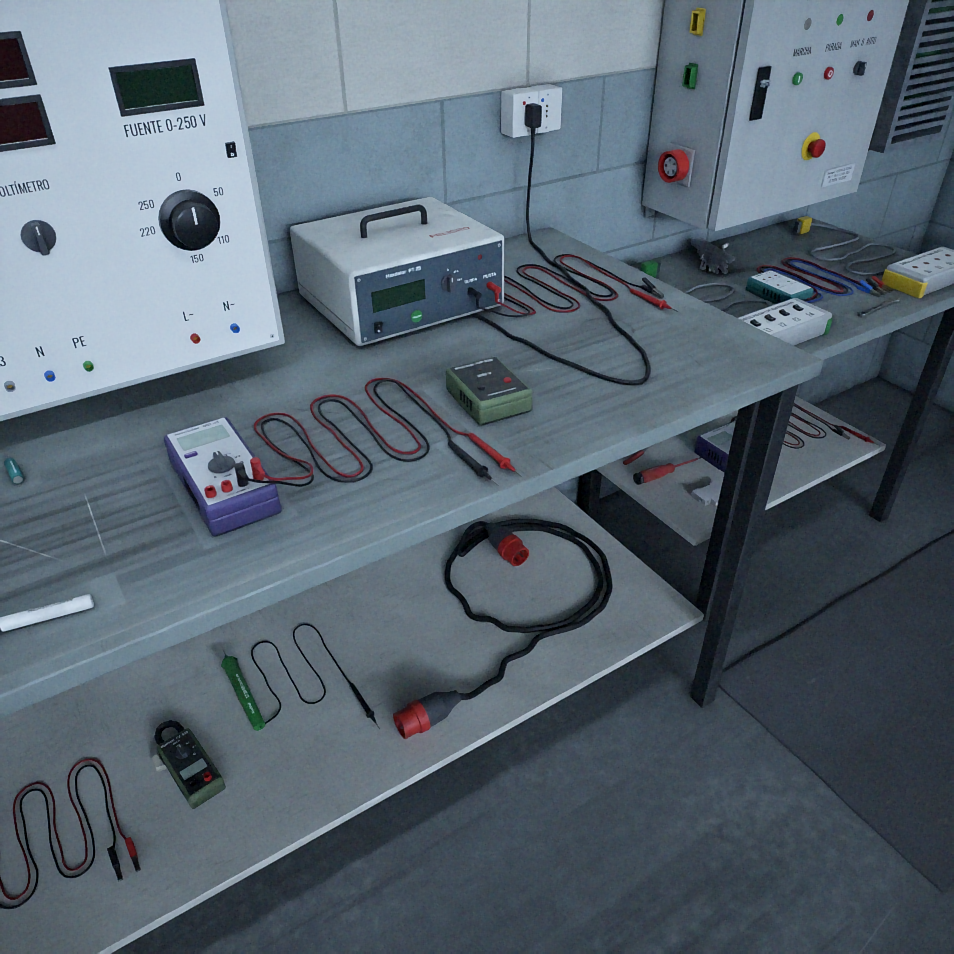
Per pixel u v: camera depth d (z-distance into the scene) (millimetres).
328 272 1340
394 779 1463
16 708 804
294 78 1358
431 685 1631
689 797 1667
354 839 1600
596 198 1851
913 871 1541
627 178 1871
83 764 1492
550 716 1830
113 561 939
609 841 1593
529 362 1314
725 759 1738
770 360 1313
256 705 1577
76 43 922
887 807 1643
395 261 1302
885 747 1755
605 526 2361
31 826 1396
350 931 1461
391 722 1561
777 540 2305
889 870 1542
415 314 1368
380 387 1254
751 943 1439
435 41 1457
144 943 1448
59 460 1104
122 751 1514
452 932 1458
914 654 1962
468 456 1084
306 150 1431
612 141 1792
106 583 911
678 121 1749
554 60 1609
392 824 1625
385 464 1090
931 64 2142
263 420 1181
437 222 1442
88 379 1125
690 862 1558
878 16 1708
